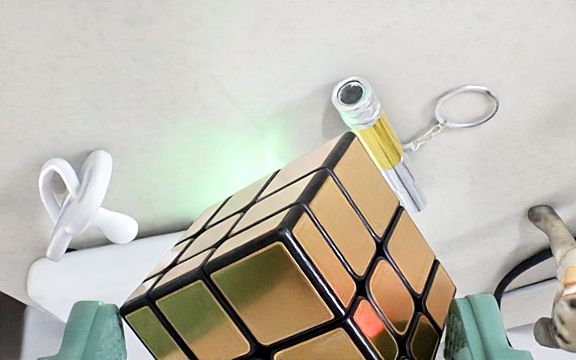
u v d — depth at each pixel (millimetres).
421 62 300
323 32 286
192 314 202
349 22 282
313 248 188
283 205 199
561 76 307
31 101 315
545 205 388
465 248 427
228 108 322
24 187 369
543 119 331
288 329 194
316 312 189
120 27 281
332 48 293
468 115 328
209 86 310
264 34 287
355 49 294
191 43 290
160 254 385
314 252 188
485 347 188
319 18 280
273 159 353
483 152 351
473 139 343
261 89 313
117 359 210
